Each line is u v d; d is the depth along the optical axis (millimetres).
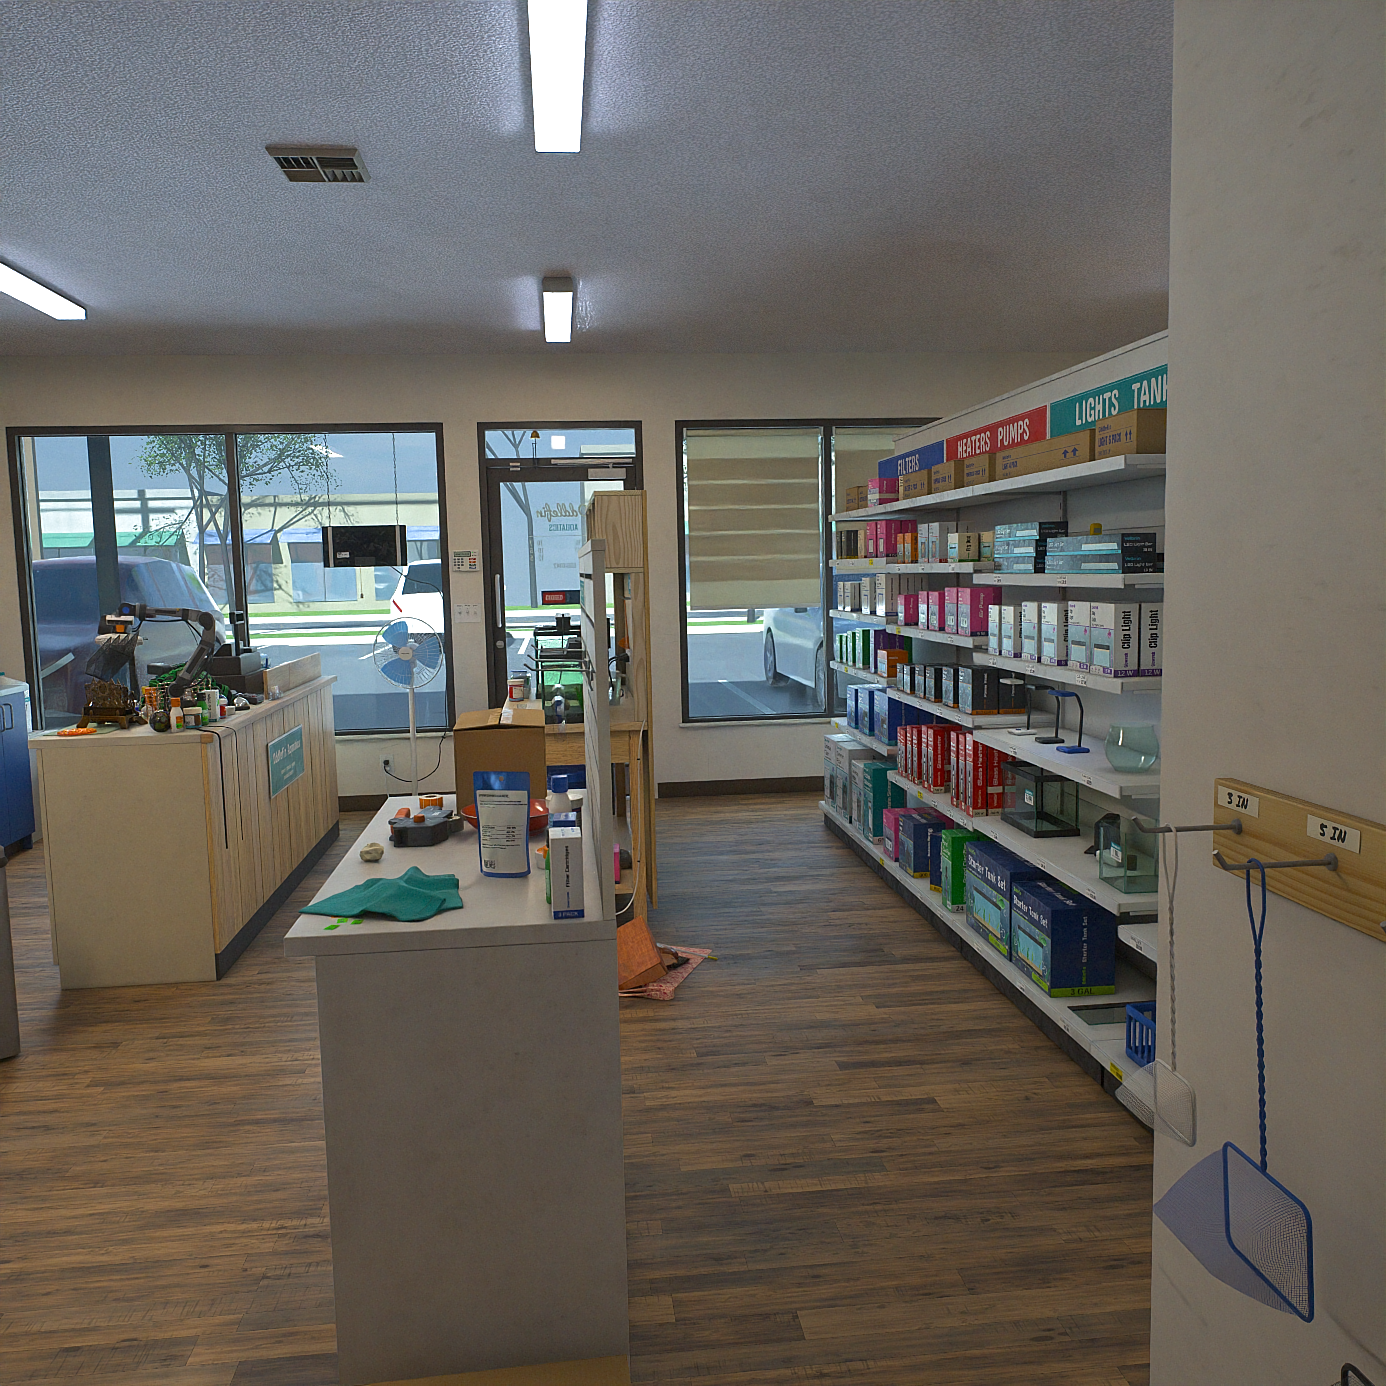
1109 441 3339
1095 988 3607
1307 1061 1110
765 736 7648
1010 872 3898
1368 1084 1026
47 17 2798
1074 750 3750
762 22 2908
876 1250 2542
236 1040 3780
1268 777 1157
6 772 6267
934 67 3196
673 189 4174
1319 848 1046
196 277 5237
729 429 7443
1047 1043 3610
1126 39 3051
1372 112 980
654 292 5722
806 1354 2213
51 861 4243
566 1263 1925
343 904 1982
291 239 4682
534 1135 1898
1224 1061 1252
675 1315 2337
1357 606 1019
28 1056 3691
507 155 3795
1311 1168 1110
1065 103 3470
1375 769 1003
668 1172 2891
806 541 7592
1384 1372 1018
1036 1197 2739
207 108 3360
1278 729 1138
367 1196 1878
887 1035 3699
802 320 6456
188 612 4483
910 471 5927
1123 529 3840
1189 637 1293
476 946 1858
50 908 4260
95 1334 2320
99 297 5564
